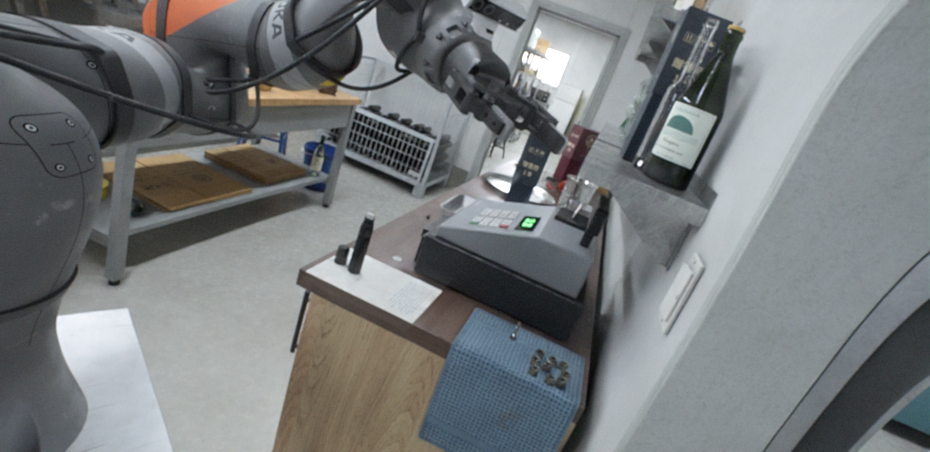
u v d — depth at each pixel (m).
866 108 0.508
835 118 0.516
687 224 0.901
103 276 2.118
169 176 2.651
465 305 1.105
